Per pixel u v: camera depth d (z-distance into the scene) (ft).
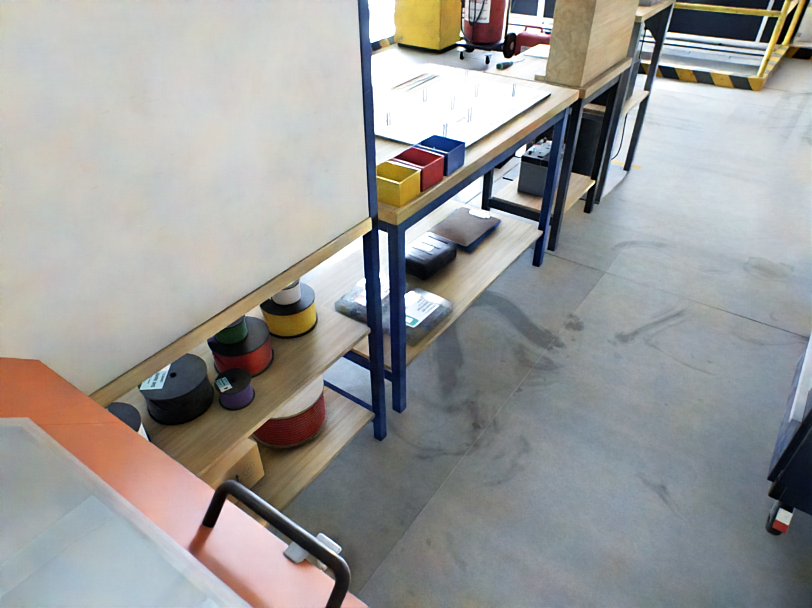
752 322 8.357
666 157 12.983
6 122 2.448
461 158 5.905
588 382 7.416
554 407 7.079
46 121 2.569
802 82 17.020
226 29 3.133
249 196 3.684
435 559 5.552
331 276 8.163
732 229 10.444
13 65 2.399
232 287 3.846
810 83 16.931
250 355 4.990
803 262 9.575
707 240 10.154
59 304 2.913
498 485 6.200
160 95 2.956
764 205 11.144
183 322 3.608
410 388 7.349
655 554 5.589
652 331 8.211
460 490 6.153
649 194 11.568
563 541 5.692
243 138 3.482
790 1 15.176
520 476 6.289
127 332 3.298
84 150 2.744
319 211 4.304
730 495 6.102
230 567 1.507
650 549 5.628
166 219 3.242
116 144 2.859
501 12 18.293
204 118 3.213
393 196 5.231
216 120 3.281
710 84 17.043
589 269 9.469
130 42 2.744
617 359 7.755
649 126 14.490
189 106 3.111
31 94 2.486
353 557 5.573
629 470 6.347
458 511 5.956
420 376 7.520
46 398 2.060
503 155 6.812
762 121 14.632
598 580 5.389
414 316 7.188
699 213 10.927
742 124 14.495
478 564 5.511
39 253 2.744
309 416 5.959
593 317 8.472
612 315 8.506
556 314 8.534
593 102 10.743
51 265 2.810
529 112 7.231
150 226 3.174
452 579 5.398
